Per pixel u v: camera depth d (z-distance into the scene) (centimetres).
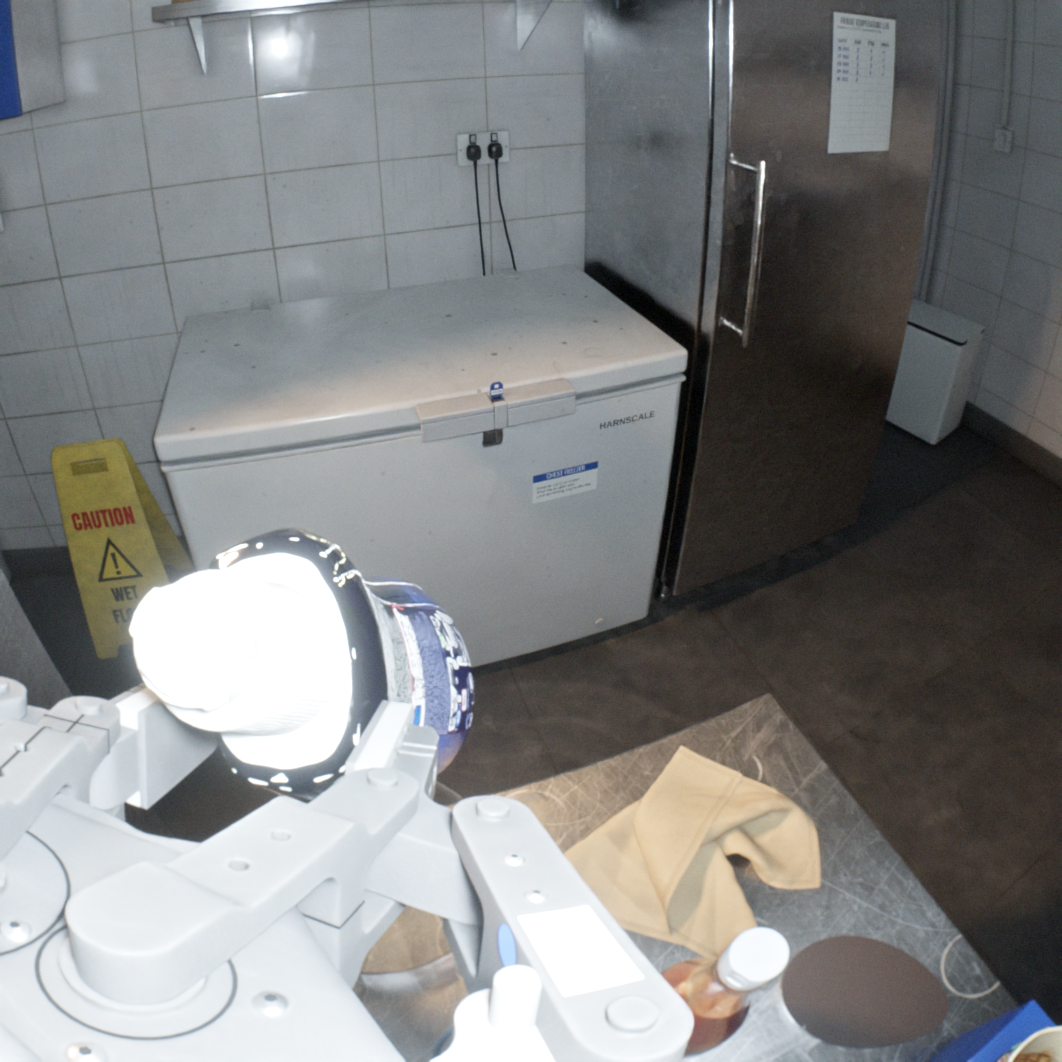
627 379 134.7
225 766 126.6
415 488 129.8
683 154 137.1
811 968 27.8
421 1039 27.2
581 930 5.1
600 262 184.4
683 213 140.4
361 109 170.1
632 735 133.8
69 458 151.1
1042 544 161.8
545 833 7.5
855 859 36.5
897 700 126.6
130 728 9.9
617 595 157.3
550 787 49.5
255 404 123.5
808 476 160.1
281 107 164.4
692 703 140.2
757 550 164.2
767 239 131.0
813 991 25.9
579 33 178.7
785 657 148.6
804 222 132.6
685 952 32.4
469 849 7.1
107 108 152.0
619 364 133.5
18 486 174.3
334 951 6.0
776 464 154.2
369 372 134.7
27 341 163.2
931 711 120.2
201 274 171.9
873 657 141.6
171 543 183.6
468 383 128.9
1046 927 55.5
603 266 182.8
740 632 159.8
